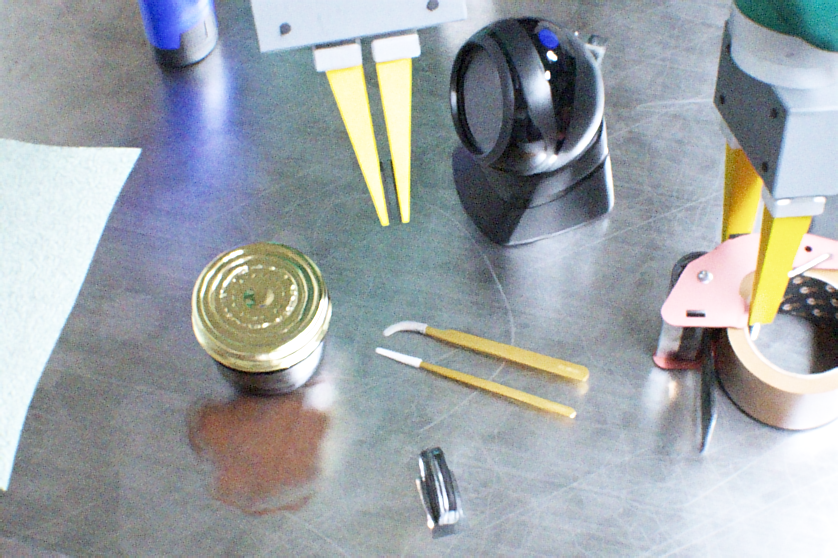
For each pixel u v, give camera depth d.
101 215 1.104
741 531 0.962
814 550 0.954
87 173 1.126
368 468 0.993
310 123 1.147
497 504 0.977
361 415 1.014
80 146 1.141
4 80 1.179
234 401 1.022
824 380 0.959
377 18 0.796
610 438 1.001
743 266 0.997
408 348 1.041
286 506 0.979
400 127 0.837
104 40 1.199
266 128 1.146
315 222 1.098
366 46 1.187
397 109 0.831
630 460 0.992
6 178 1.126
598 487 0.982
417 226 1.095
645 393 1.018
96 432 1.011
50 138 1.146
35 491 0.988
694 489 0.979
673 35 1.188
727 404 1.012
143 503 0.982
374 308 1.059
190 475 0.992
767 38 0.858
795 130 0.865
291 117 1.151
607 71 1.169
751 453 0.992
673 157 1.123
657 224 1.091
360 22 0.796
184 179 1.122
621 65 1.172
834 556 0.951
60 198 1.114
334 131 1.143
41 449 1.004
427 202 1.106
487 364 1.033
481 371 1.030
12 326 1.056
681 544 0.959
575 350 1.037
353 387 1.026
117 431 1.011
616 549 0.958
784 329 1.042
